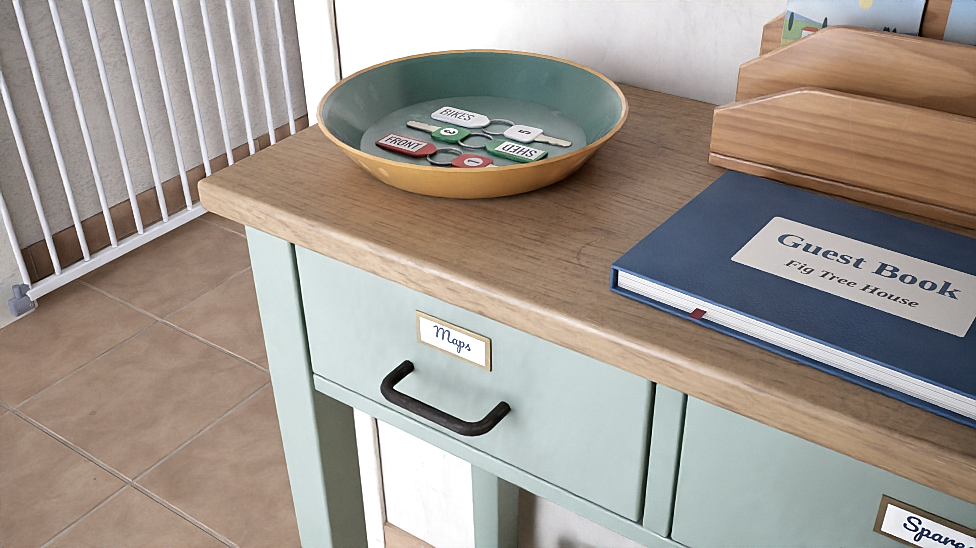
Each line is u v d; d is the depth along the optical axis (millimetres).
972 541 473
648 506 599
